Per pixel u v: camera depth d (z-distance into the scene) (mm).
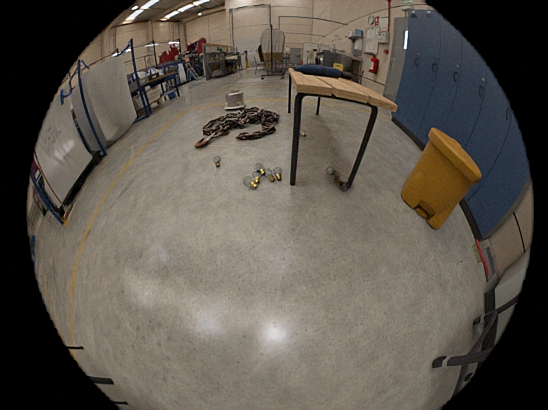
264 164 805
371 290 430
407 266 465
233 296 430
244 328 372
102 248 465
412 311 356
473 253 426
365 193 690
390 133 1209
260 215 612
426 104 808
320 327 373
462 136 507
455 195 391
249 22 5987
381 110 1797
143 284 412
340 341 340
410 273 446
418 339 279
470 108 308
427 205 544
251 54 8681
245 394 229
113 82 799
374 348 306
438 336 249
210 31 8231
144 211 621
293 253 520
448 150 338
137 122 1975
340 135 1045
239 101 1363
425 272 437
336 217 607
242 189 696
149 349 262
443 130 705
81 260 377
